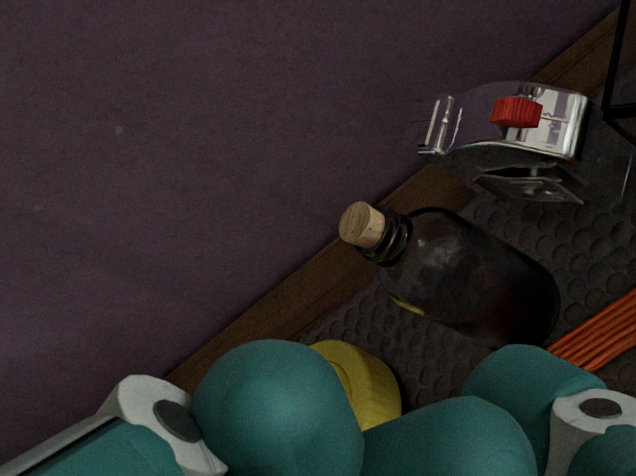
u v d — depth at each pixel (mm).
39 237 529
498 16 451
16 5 417
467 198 472
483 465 128
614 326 374
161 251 549
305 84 470
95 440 117
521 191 399
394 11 443
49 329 590
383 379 449
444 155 401
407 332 474
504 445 130
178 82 460
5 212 511
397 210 507
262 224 542
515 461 130
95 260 548
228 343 579
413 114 415
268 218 539
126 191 511
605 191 383
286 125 489
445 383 446
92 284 563
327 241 559
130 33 436
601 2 450
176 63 452
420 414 137
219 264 563
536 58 473
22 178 495
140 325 597
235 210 531
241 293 585
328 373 132
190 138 488
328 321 520
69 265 549
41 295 565
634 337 366
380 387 444
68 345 604
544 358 178
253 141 495
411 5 441
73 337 598
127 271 558
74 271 553
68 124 472
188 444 128
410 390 461
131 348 614
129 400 128
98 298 573
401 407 450
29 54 437
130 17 429
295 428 126
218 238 546
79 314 582
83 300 573
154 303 583
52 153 484
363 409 437
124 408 126
